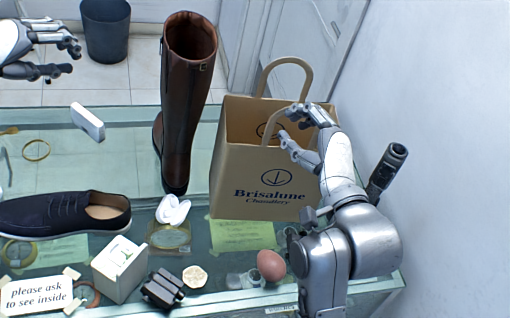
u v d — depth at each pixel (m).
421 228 1.146
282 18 2.290
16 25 0.696
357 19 1.363
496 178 0.915
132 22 2.976
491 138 0.922
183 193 1.180
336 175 0.698
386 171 0.925
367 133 1.367
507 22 0.873
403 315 1.235
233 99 1.054
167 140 1.071
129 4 2.717
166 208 1.118
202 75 0.871
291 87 2.218
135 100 2.677
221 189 1.068
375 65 1.309
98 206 1.095
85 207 1.012
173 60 0.854
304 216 0.627
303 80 2.079
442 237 1.074
